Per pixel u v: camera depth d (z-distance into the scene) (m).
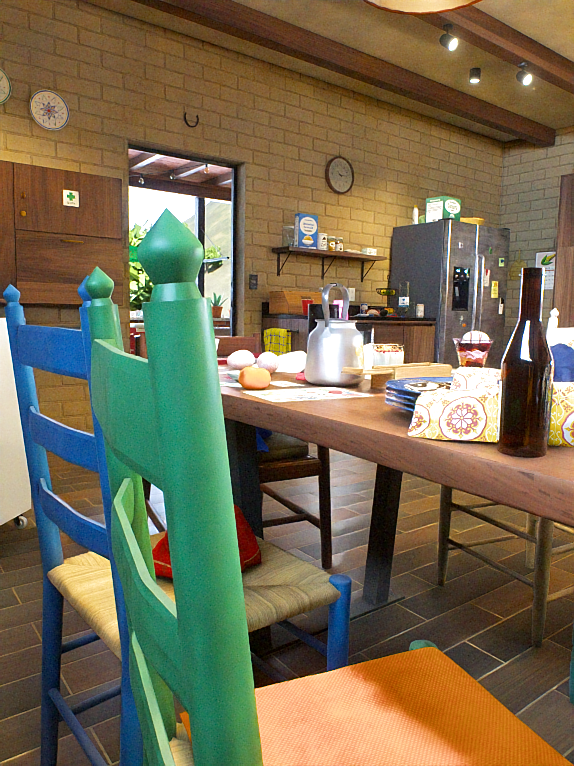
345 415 0.959
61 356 0.781
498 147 6.402
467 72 4.634
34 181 3.335
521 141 6.288
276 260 4.775
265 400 1.107
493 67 4.528
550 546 1.591
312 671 1.503
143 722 0.446
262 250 4.679
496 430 0.759
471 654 1.591
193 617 0.258
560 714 1.352
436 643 1.643
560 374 0.861
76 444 0.800
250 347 2.477
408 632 1.698
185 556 0.253
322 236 4.830
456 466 0.719
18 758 1.184
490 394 0.765
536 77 4.694
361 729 0.608
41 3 3.523
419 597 1.912
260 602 0.956
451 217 5.245
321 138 4.918
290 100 4.689
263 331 4.727
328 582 1.029
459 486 0.726
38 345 0.838
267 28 3.803
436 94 4.838
